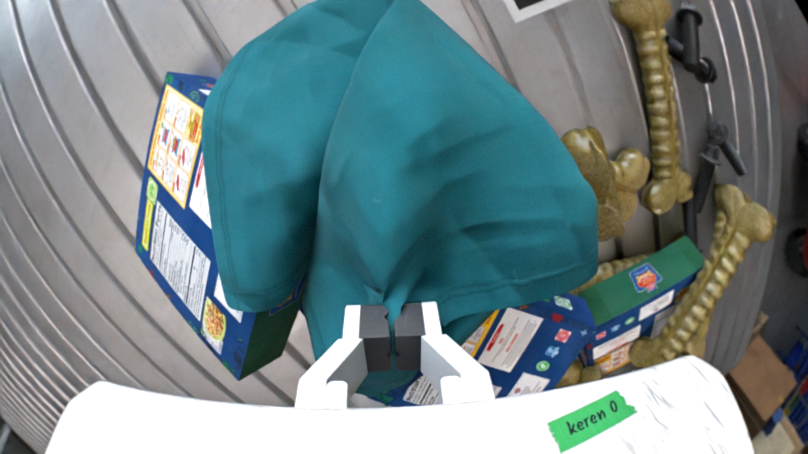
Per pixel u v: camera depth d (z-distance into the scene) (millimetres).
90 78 179
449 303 142
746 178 283
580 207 116
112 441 62
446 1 195
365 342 111
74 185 212
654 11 178
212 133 145
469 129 113
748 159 272
